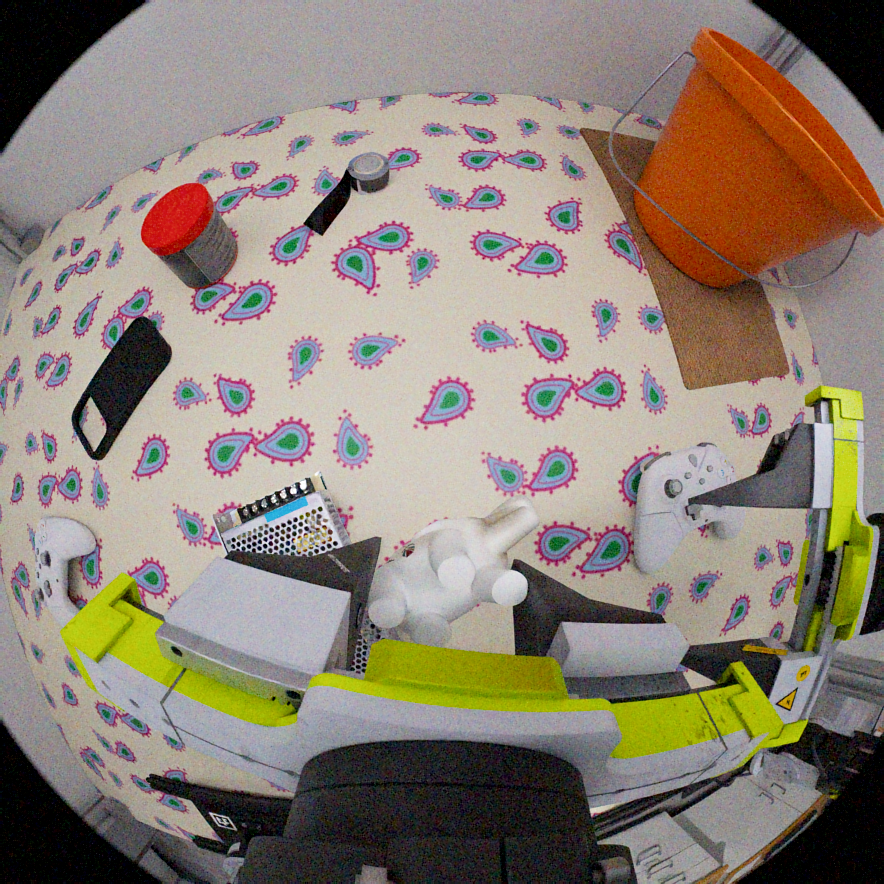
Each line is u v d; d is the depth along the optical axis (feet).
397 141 1.291
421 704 0.173
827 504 0.377
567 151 1.364
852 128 0.498
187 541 1.040
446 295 1.214
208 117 1.104
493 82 1.314
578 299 1.258
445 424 1.162
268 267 1.175
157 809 0.794
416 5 0.810
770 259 0.953
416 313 1.197
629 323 1.267
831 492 0.399
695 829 2.867
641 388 1.239
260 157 1.234
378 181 1.189
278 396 1.126
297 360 1.145
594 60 1.132
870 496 1.080
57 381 1.037
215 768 0.914
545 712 0.176
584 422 1.203
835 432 0.409
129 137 0.952
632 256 1.311
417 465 1.140
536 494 1.160
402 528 1.113
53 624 0.895
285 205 1.211
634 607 1.143
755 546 1.216
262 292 1.162
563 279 1.263
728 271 1.139
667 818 3.278
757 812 2.367
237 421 1.105
